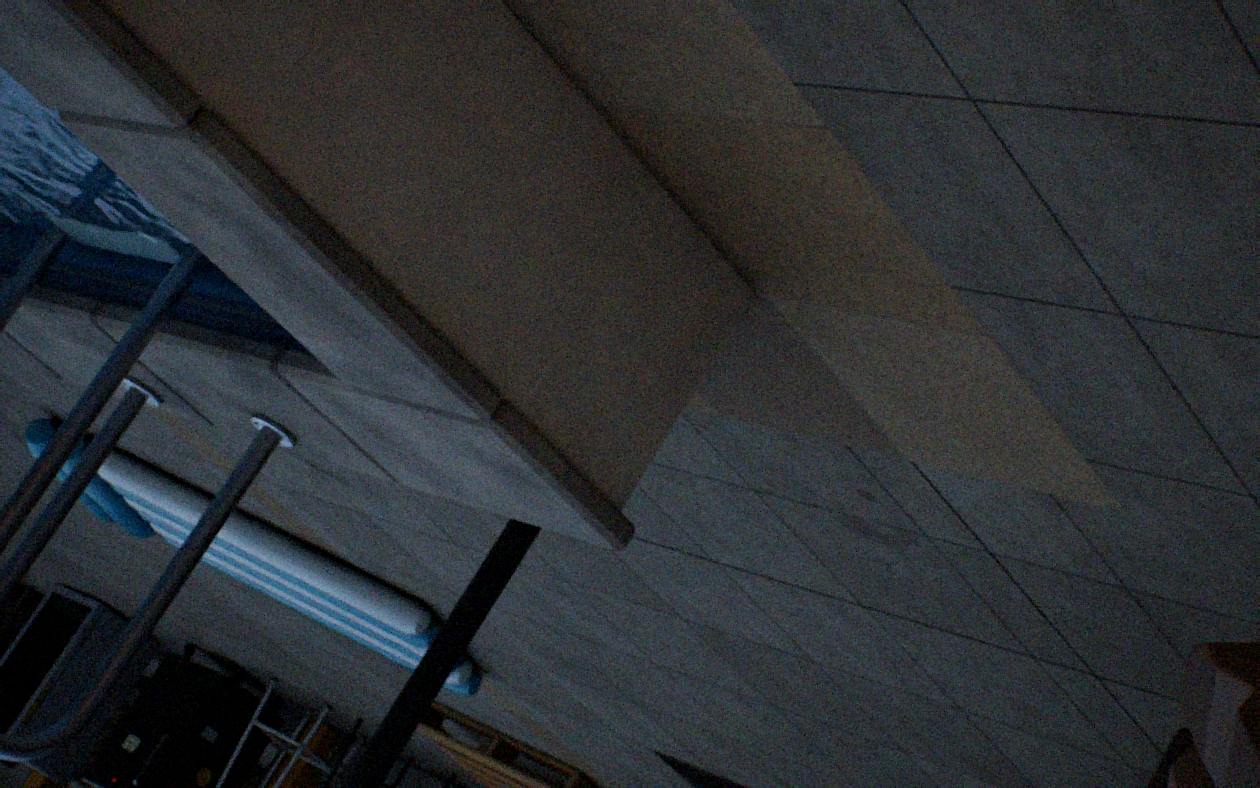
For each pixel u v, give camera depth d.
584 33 3.367
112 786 11.342
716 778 7.508
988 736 5.390
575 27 3.366
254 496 7.609
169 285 4.061
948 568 4.527
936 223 3.285
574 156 3.553
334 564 7.724
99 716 12.233
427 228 3.391
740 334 4.054
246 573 8.323
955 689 5.207
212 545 8.166
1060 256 3.171
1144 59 2.652
